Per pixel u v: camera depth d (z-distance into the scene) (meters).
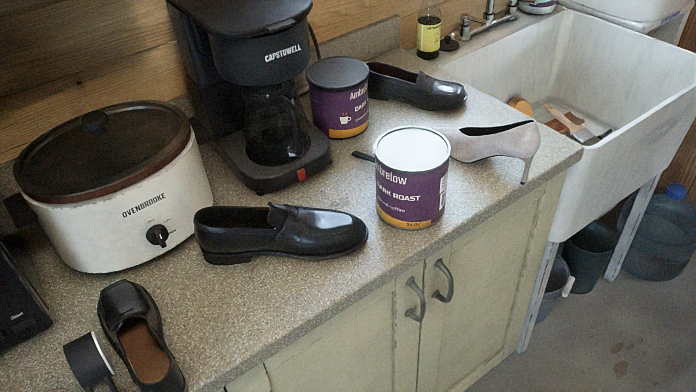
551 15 1.674
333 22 1.355
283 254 0.945
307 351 0.973
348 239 0.932
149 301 0.865
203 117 1.145
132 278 0.940
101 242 0.880
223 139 1.153
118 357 0.825
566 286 1.761
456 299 1.243
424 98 1.264
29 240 1.023
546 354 1.798
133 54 1.106
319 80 1.139
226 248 0.919
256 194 1.085
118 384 0.792
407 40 1.543
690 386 1.691
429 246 0.968
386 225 1.002
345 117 1.166
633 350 1.792
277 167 1.073
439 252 1.056
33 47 0.985
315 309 0.872
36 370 0.816
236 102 1.124
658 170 1.575
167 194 0.900
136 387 0.787
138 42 1.093
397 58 1.465
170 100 1.195
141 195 0.864
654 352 1.783
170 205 0.915
